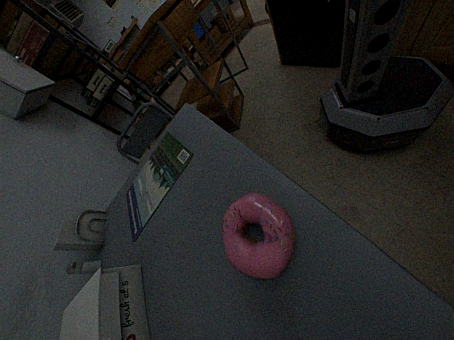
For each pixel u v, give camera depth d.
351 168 0.665
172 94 3.078
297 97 1.039
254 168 0.192
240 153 0.218
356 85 0.475
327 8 0.663
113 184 0.720
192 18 0.783
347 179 0.658
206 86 0.884
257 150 1.064
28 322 0.206
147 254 0.253
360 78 0.448
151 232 0.273
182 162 0.301
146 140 0.814
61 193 0.474
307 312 0.101
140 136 0.782
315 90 0.968
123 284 0.204
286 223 0.118
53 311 0.245
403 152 0.555
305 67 1.109
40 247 0.315
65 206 0.453
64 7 1.890
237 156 0.219
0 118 0.452
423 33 0.466
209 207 0.211
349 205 0.613
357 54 0.384
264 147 1.037
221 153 0.244
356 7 0.312
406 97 0.439
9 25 0.759
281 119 1.047
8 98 0.458
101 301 0.164
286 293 0.116
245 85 1.515
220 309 0.141
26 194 0.374
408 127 0.444
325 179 0.718
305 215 0.134
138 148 0.803
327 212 0.124
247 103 1.365
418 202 0.466
